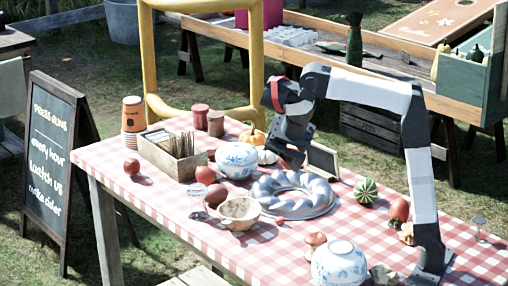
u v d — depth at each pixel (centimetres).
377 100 158.3
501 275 172.2
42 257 347.1
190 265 339.3
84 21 730.6
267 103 162.9
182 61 583.6
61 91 319.8
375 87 157.2
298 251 185.5
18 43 384.0
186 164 221.1
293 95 162.3
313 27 536.2
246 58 598.7
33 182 350.4
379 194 211.7
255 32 394.1
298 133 167.5
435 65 415.4
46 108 333.6
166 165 225.2
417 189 165.2
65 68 616.7
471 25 650.9
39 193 346.0
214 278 287.7
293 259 182.2
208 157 234.6
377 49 483.7
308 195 211.6
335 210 204.0
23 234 364.5
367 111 452.2
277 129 170.0
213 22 557.2
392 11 758.6
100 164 235.1
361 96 158.6
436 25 652.2
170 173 224.4
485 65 356.4
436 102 386.1
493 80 358.3
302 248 186.7
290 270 177.8
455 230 192.0
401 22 670.3
